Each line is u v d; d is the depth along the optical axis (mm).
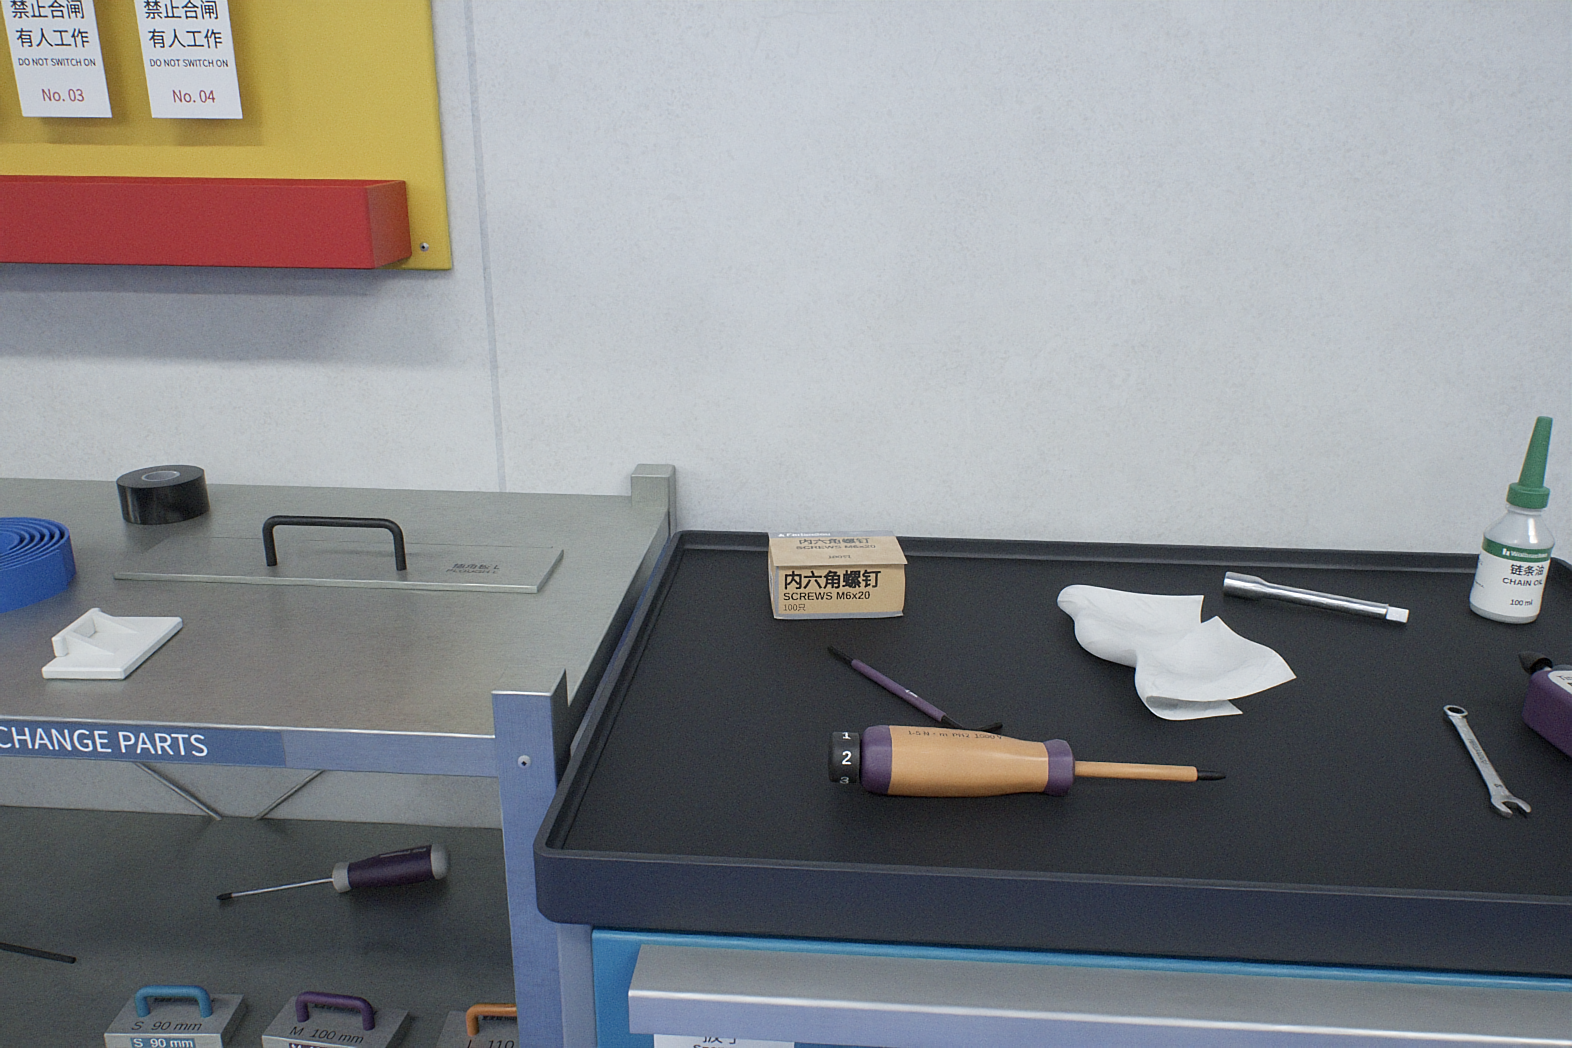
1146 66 963
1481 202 979
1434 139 966
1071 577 954
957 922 575
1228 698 735
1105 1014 550
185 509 1028
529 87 999
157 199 950
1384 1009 555
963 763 639
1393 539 1076
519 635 817
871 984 568
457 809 1234
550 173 1021
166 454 1128
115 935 1073
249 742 700
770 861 574
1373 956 565
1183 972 577
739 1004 559
